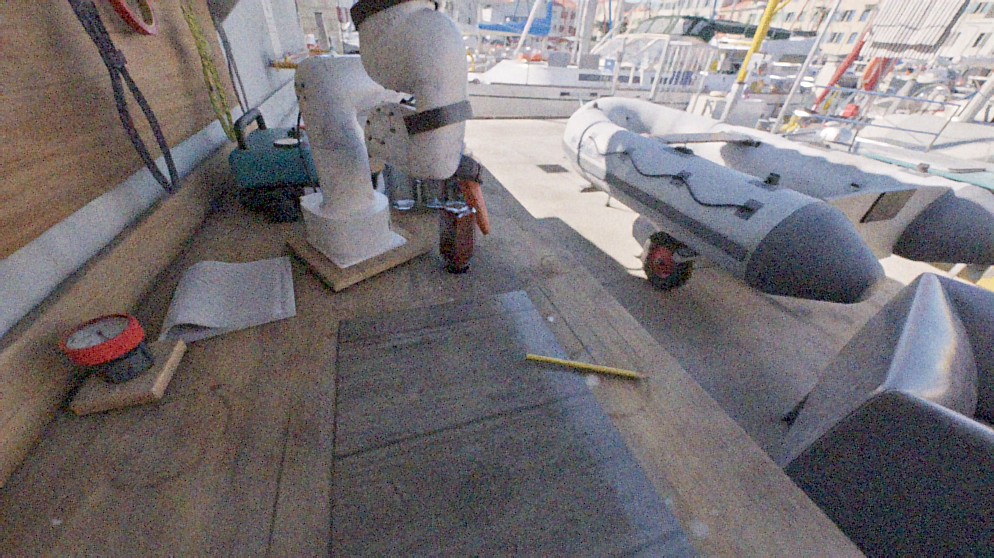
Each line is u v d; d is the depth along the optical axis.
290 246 0.592
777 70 7.854
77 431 0.323
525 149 4.540
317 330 0.448
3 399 0.290
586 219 2.816
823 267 1.104
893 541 0.642
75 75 0.417
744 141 2.146
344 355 0.414
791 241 1.147
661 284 1.990
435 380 0.391
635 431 0.353
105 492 0.282
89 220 0.430
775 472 0.324
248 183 0.682
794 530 0.285
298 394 0.369
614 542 0.271
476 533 0.271
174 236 0.570
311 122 0.459
